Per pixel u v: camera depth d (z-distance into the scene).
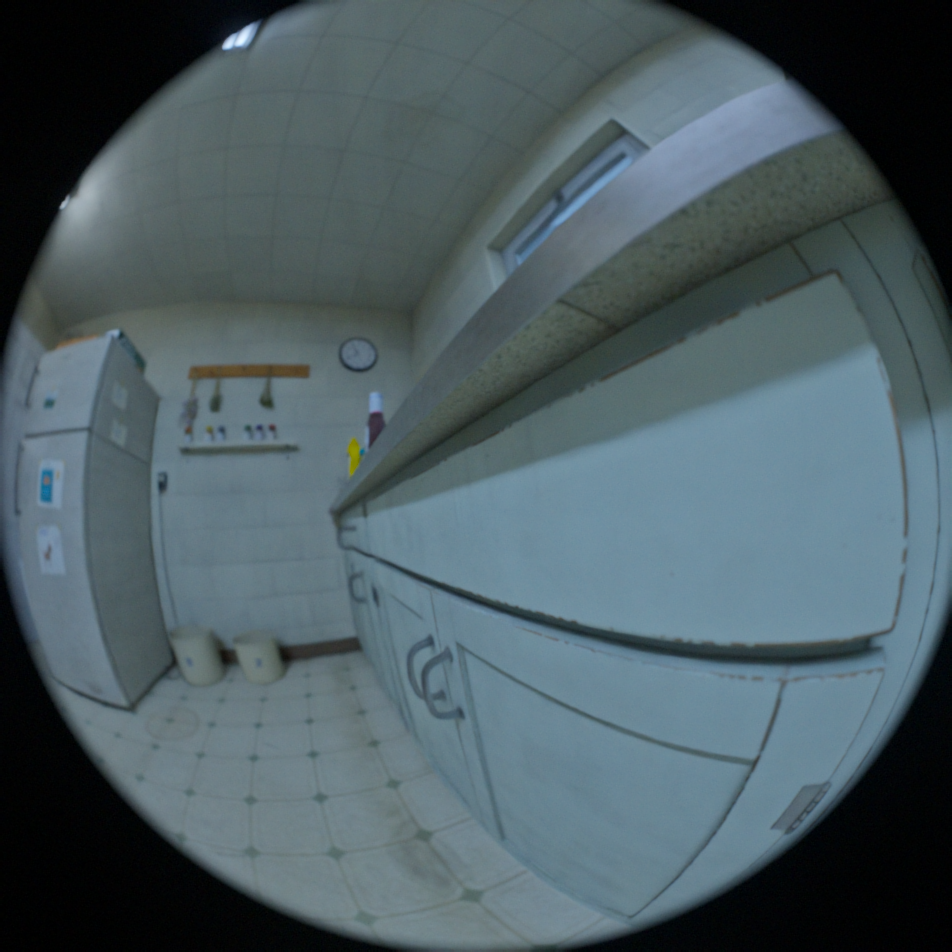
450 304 1.605
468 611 0.274
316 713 0.812
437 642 0.353
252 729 0.587
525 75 0.485
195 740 0.368
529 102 0.638
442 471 0.312
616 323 0.143
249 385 1.480
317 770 0.485
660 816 0.075
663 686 0.104
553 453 0.176
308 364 1.717
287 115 0.447
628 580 0.131
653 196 0.068
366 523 0.775
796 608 0.060
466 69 0.450
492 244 1.258
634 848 0.071
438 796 0.451
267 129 0.468
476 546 0.257
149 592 0.801
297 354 1.683
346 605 1.551
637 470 0.129
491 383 0.208
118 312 0.821
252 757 0.437
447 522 0.306
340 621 1.506
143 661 0.522
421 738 0.554
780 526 0.071
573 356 0.180
